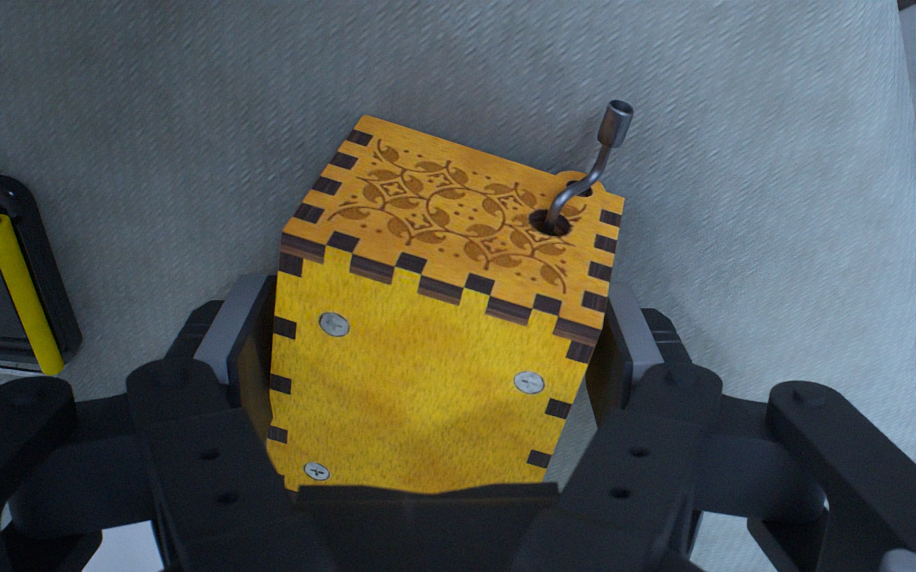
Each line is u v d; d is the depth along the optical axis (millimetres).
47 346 169
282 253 129
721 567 257
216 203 165
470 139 162
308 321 137
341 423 151
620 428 111
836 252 186
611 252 153
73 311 178
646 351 146
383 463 158
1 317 168
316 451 156
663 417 125
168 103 150
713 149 168
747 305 193
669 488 100
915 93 862
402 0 143
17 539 105
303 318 136
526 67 153
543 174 163
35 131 149
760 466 134
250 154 159
